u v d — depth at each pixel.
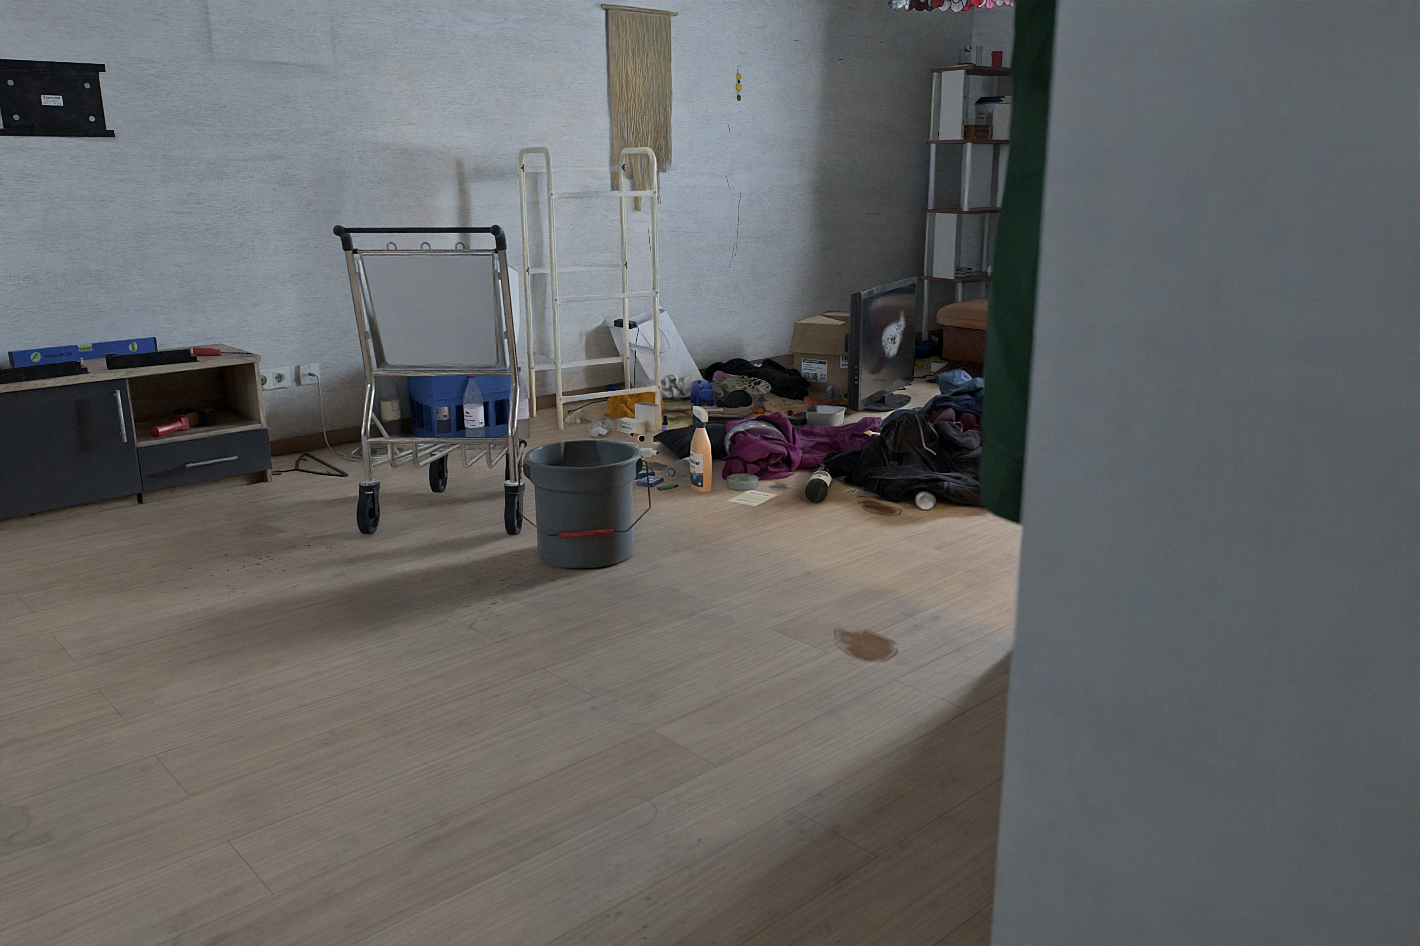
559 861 1.809
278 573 3.088
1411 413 0.600
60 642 2.648
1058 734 0.805
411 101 4.452
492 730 2.228
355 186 4.363
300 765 2.101
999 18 6.644
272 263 4.202
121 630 2.714
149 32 3.776
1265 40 0.619
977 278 6.469
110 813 1.948
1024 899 0.856
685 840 1.864
